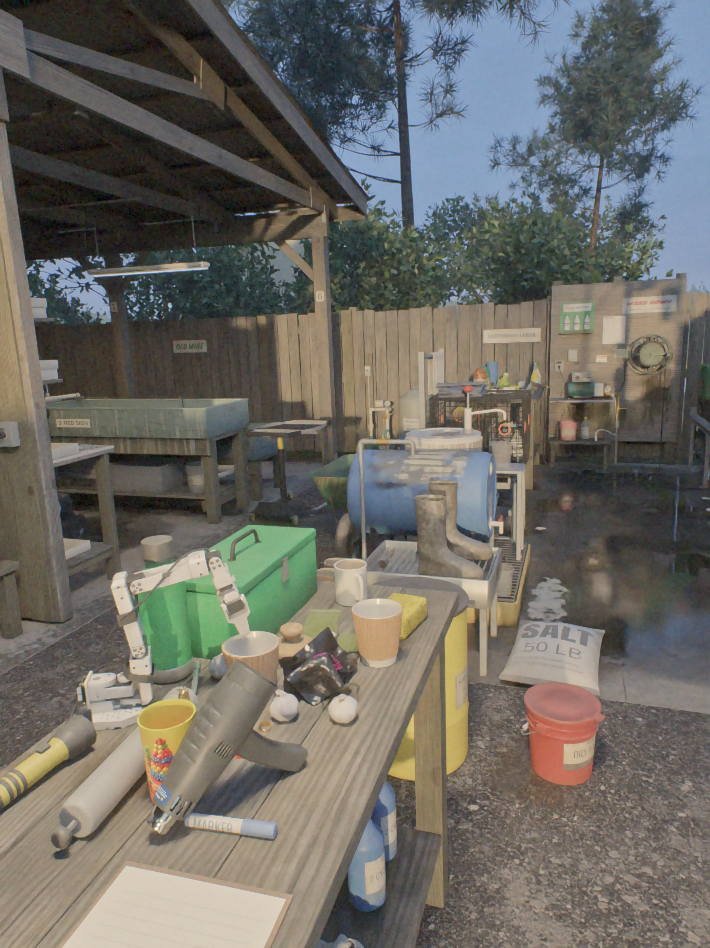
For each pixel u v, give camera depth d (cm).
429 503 283.8
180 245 765.4
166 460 600.7
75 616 372.0
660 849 194.0
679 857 191.0
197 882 81.7
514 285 896.7
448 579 285.1
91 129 558.3
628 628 332.2
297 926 75.8
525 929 170.0
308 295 903.7
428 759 168.8
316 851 86.3
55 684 299.1
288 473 734.2
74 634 349.2
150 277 1091.2
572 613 351.6
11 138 619.3
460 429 419.2
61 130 602.4
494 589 294.0
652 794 216.1
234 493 588.5
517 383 748.6
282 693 115.2
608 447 721.1
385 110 1749.5
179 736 93.2
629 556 434.2
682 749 238.1
